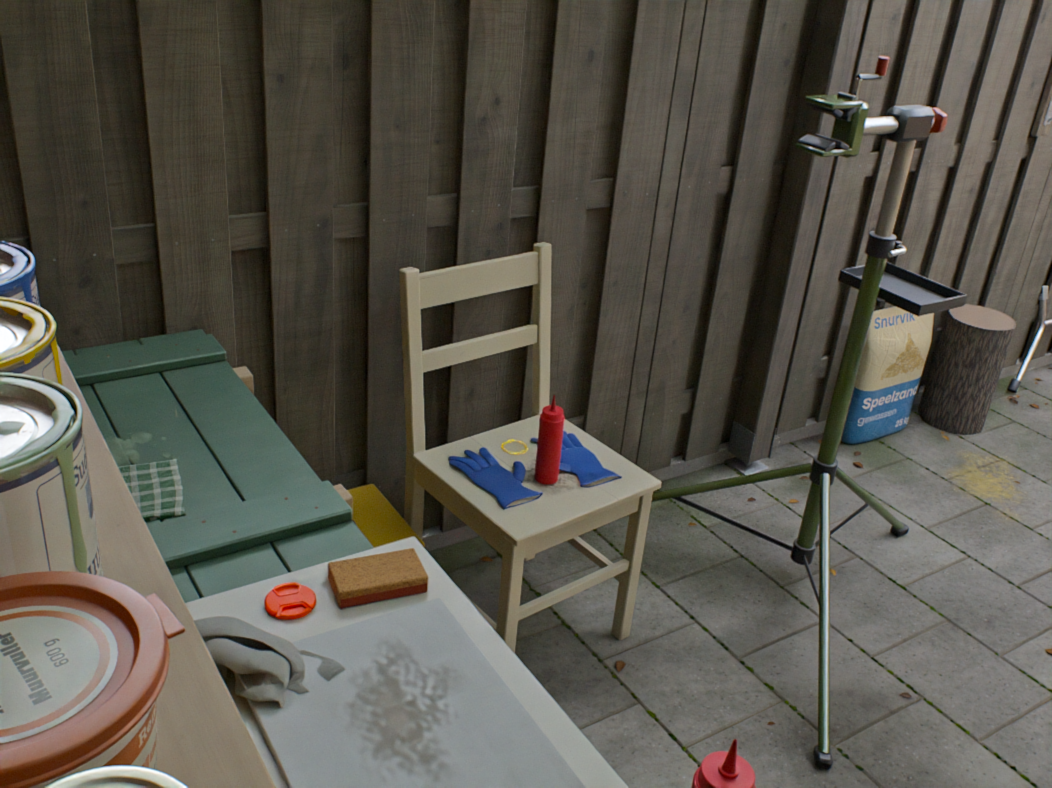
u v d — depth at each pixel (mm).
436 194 2253
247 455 1598
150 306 2006
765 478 2594
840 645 2454
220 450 1605
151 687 362
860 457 3302
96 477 612
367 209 2148
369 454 2419
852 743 2171
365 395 2353
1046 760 2171
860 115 2014
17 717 347
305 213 2064
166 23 1768
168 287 1974
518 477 2164
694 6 2376
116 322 1947
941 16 2863
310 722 1045
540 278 2329
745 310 2945
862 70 2781
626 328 2710
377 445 2420
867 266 2295
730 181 2710
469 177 2240
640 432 2929
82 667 371
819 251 3014
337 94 2029
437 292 2162
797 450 3310
